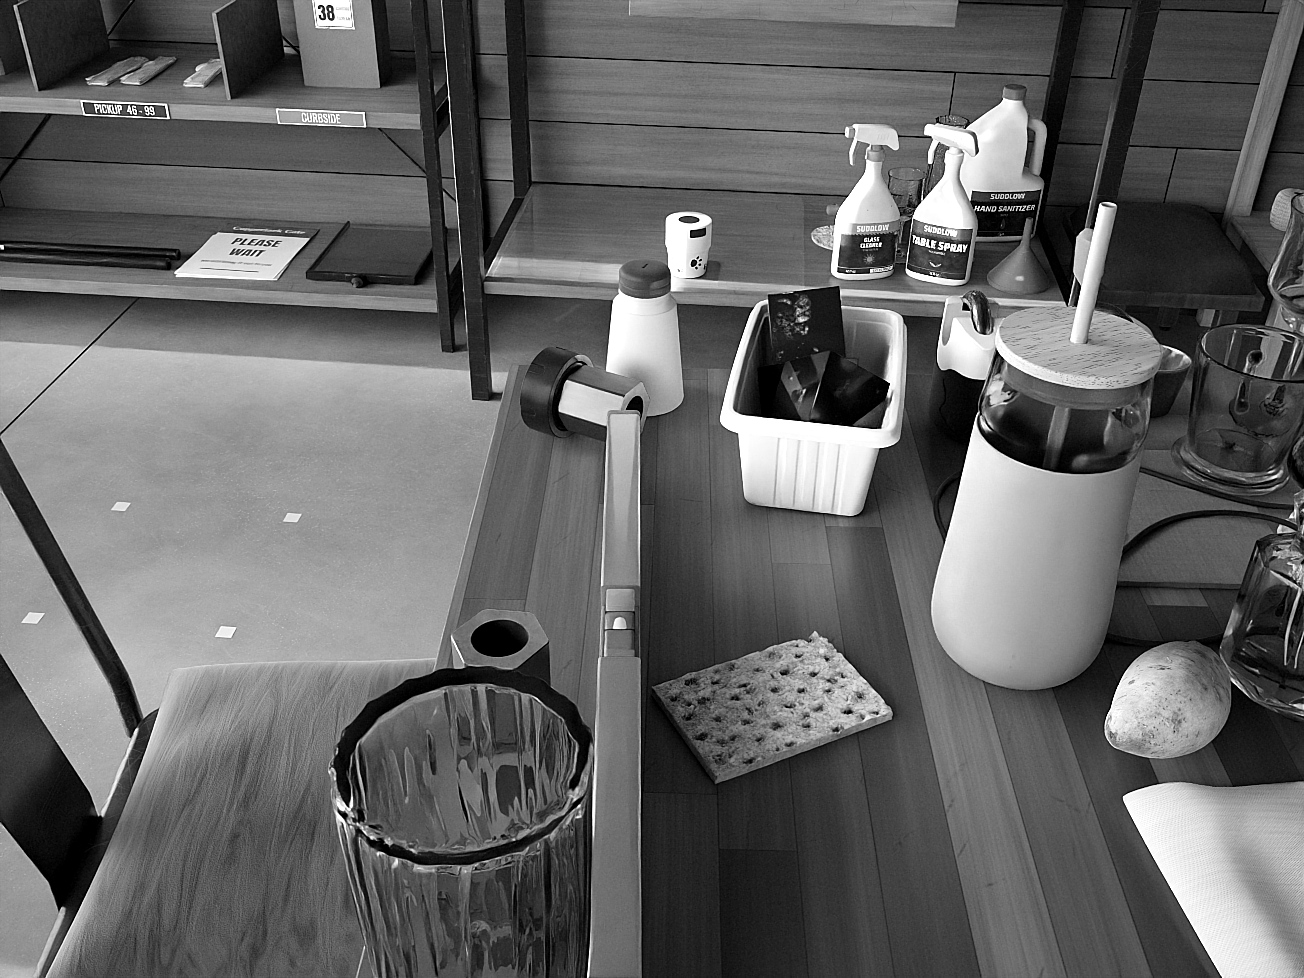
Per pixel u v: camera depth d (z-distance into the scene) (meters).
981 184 2.461
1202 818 0.614
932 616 0.723
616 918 0.517
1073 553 0.643
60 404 2.446
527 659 0.611
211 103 2.407
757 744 0.664
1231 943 0.560
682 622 0.756
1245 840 0.609
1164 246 2.410
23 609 1.929
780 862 0.607
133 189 2.919
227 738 0.953
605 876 0.535
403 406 2.456
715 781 0.647
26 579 1.990
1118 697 0.650
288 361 2.603
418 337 2.701
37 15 2.434
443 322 2.605
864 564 0.806
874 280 2.372
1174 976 0.558
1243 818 0.619
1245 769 0.662
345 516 2.144
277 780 0.915
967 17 2.542
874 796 0.643
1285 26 2.437
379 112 2.375
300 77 2.557
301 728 0.959
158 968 0.823
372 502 2.180
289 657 1.845
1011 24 2.541
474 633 0.628
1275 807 0.630
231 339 2.682
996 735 0.680
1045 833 0.624
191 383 2.521
